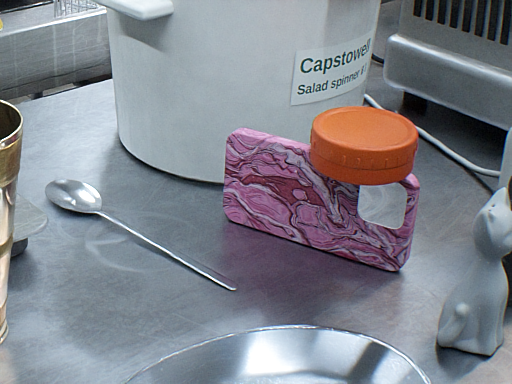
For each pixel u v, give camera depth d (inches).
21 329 26.07
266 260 28.75
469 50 35.98
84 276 28.48
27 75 43.12
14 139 23.09
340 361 23.31
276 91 31.56
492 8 34.52
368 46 32.98
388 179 25.97
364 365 22.95
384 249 27.50
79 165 35.50
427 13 37.39
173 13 31.56
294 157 28.79
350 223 28.07
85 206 32.43
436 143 35.32
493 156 34.32
